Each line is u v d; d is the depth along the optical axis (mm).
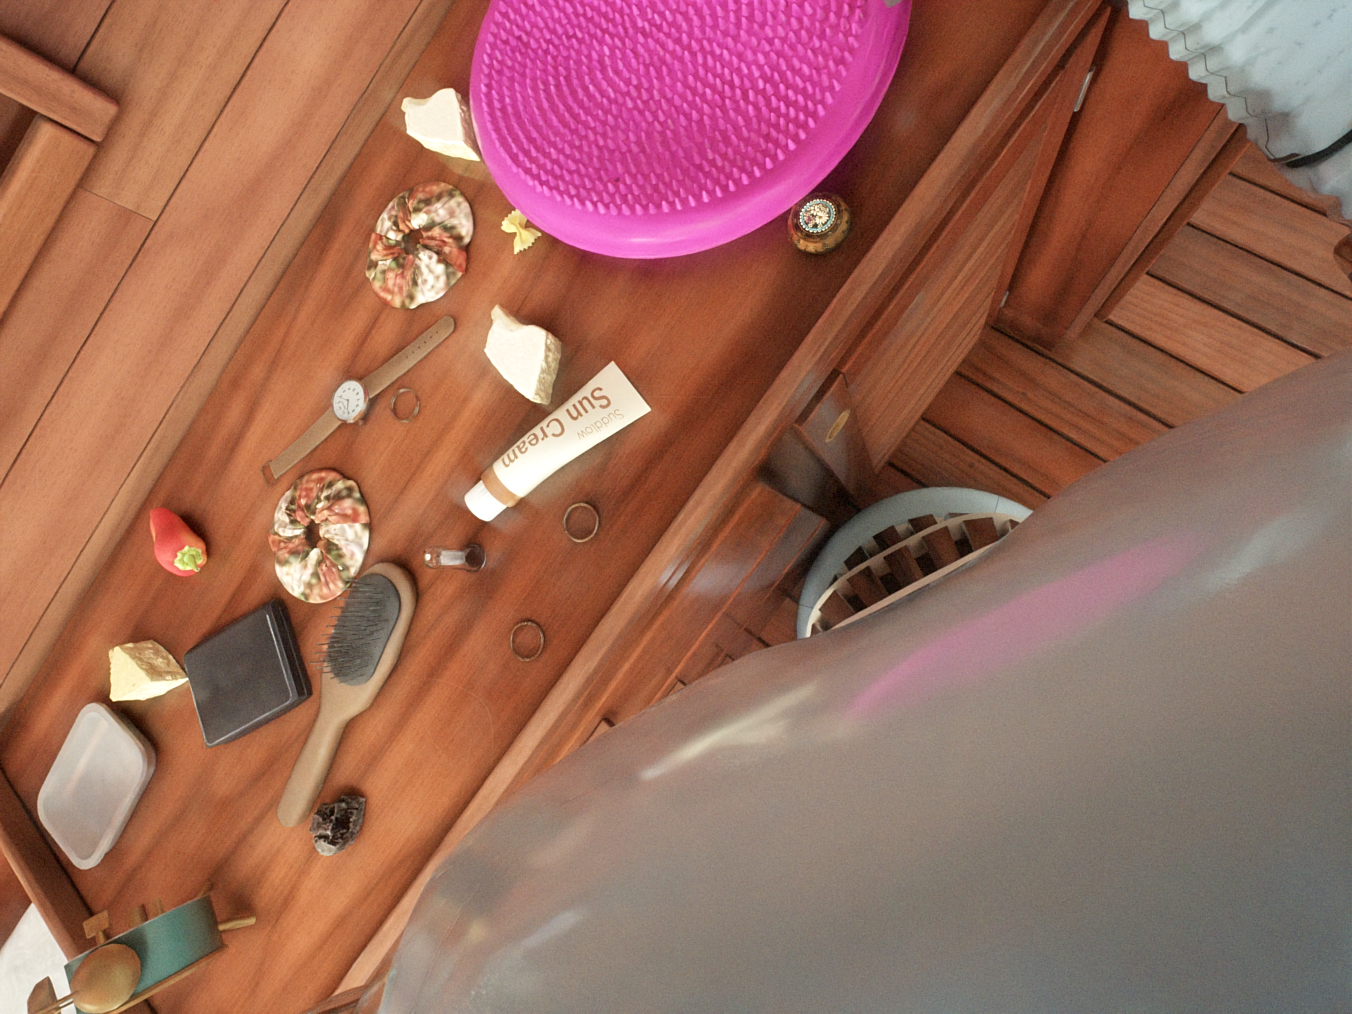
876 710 77
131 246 534
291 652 580
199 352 628
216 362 646
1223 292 1153
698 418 496
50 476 591
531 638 520
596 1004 67
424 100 570
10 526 590
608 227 482
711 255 507
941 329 784
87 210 499
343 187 629
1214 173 691
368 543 577
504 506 519
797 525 810
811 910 62
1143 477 105
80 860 613
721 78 487
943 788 63
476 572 541
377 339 597
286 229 622
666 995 64
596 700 570
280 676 569
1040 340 1209
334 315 616
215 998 578
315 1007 170
